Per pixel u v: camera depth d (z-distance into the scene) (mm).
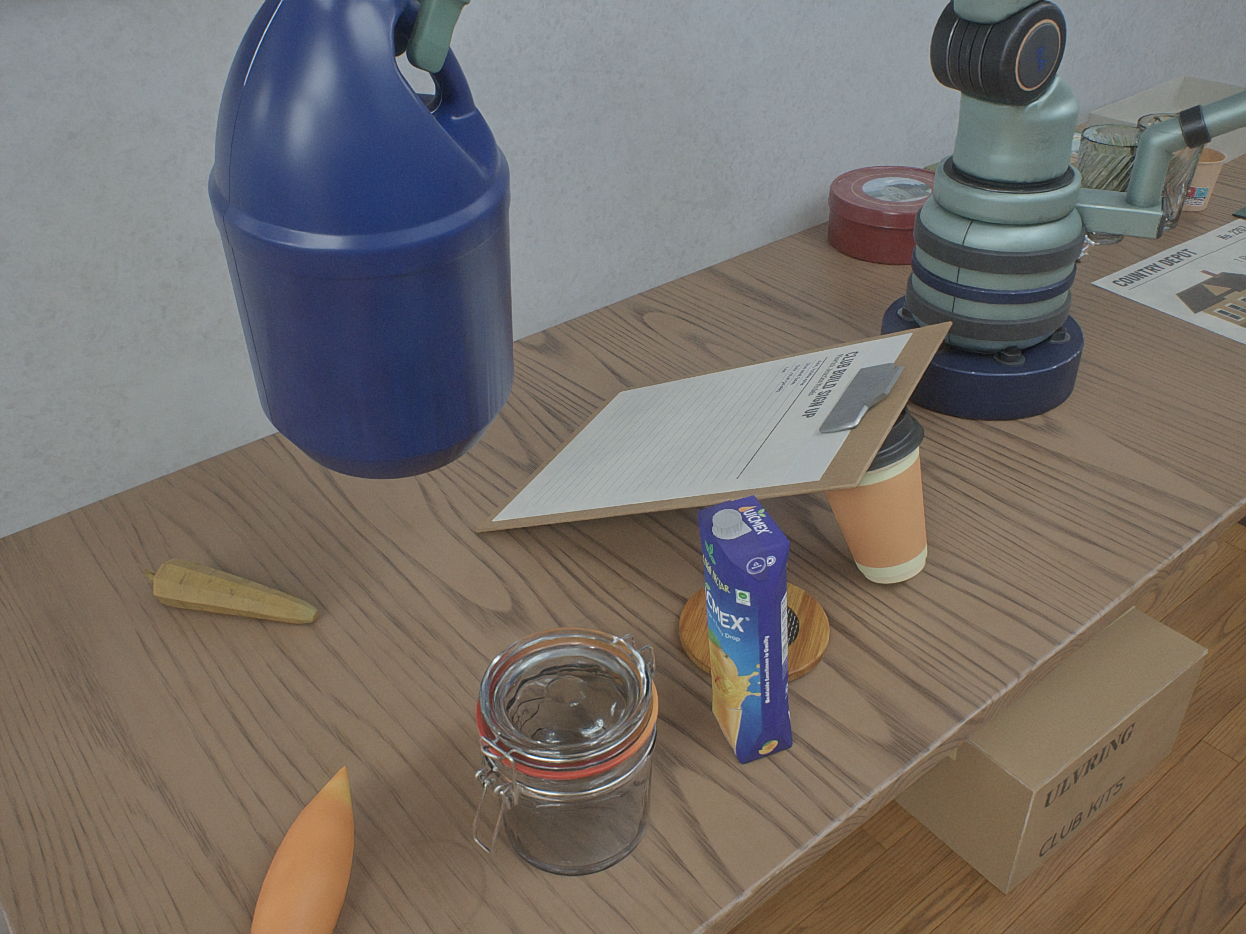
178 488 898
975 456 902
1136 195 897
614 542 823
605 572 795
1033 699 1411
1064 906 1398
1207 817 1501
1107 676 1440
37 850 612
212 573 764
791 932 1379
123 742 675
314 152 510
